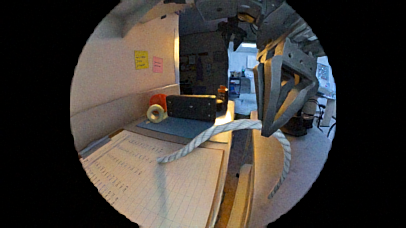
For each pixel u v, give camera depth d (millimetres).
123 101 293
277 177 214
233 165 1138
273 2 58
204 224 69
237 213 443
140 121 336
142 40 342
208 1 72
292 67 62
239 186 657
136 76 354
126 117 308
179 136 255
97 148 161
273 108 81
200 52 3128
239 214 433
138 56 343
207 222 72
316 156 228
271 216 115
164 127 294
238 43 417
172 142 225
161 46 464
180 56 3328
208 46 3004
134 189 102
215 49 2977
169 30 496
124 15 210
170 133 263
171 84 601
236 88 5890
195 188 118
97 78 202
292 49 56
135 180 117
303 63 56
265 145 364
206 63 3184
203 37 2951
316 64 52
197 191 113
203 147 210
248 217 142
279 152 311
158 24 402
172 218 73
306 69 56
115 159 149
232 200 704
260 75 107
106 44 202
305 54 53
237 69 5950
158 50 450
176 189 115
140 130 276
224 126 115
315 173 167
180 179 132
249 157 1237
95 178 92
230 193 781
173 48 569
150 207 82
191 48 3162
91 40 147
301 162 234
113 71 253
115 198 77
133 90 349
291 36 51
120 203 73
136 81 358
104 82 228
